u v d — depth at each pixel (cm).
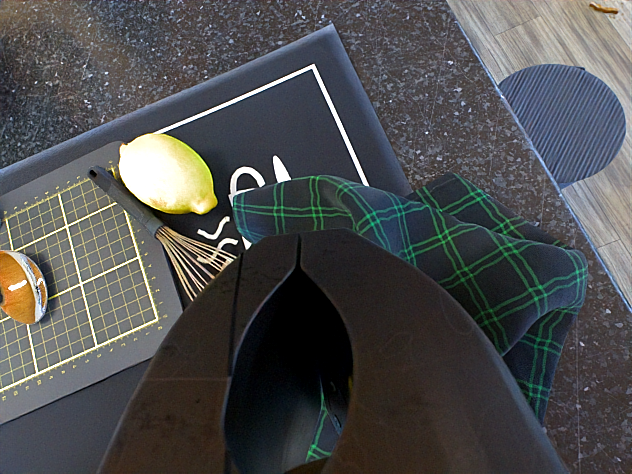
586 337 20.4
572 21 119.7
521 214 22.3
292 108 26.0
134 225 25.5
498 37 122.6
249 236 20.1
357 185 21.3
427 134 24.3
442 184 22.9
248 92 26.8
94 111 29.0
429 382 5.1
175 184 21.2
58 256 26.0
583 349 20.3
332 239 9.9
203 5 29.5
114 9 30.9
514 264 18.6
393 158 24.0
